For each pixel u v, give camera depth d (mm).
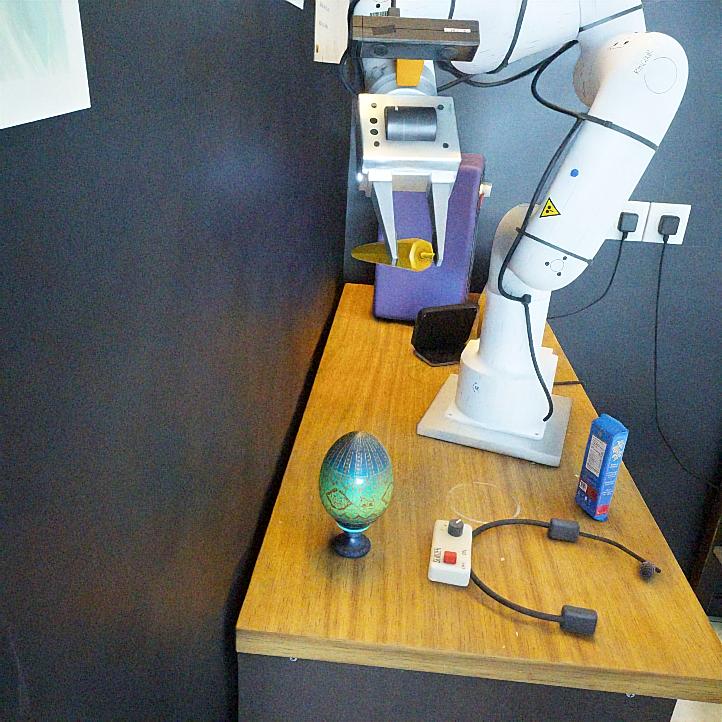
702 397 1622
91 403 280
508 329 851
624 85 653
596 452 721
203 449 462
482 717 604
